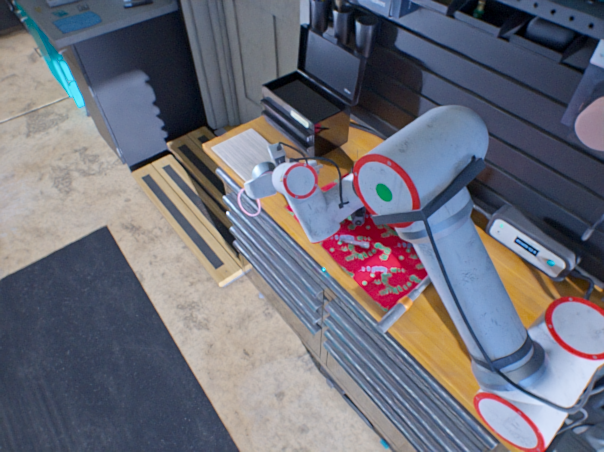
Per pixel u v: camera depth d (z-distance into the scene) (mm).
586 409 1144
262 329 1970
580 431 1109
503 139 1053
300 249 1194
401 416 1208
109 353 1899
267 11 1830
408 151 541
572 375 654
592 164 895
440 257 546
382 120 1359
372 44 1180
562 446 1024
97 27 2006
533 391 616
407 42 1119
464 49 998
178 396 1775
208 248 2164
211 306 2050
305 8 1372
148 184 2470
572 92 854
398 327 948
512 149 1031
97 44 2061
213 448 1646
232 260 2116
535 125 966
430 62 1093
